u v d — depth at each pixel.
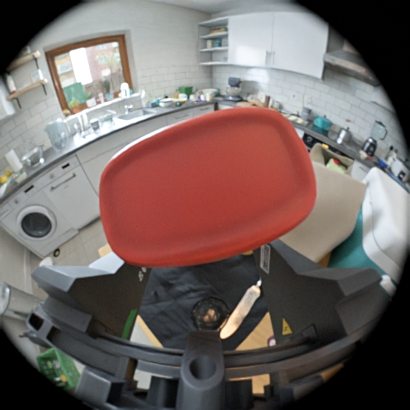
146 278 0.087
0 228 0.884
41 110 0.932
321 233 0.277
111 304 0.053
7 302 0.446
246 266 0.359
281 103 1.583
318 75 0.849
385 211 0.150
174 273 0.361
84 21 0.629
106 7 0.632
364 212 0.235
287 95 1.449
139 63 1.340
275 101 1.577
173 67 1.629
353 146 0.933
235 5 0.911
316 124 1.217
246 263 0.365
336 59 0.555
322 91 1.068
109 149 1.275
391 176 0.572
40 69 0.682
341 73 0.759
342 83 0.820
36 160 0.874
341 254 0.268
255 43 1.080
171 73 1.676
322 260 0.333
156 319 0.281
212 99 1.857
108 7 0.643
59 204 1.144
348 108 0.923
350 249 0.234
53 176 0.974
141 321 0.277
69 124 1.244
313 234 0.295
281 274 0.061
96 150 1.188
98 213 1.537
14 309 0.483
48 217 1.099
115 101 1.445
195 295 0.319
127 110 1.554
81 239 1.444
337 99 0.976
